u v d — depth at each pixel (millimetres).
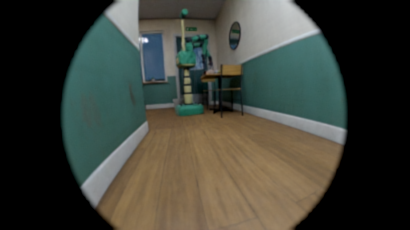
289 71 1326
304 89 1167
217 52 3714
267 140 1054
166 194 533
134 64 1164
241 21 2175
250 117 1948
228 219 403
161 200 499
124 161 795
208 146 1007
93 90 541
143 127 1314
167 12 3069
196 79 3904
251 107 2186
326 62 894
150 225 382
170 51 3544
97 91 574
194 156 862
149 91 3629
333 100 883
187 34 3540
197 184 593
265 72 1739
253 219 392
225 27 2923
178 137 1242
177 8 2935
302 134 1117
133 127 1045
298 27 1099
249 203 463
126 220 391
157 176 661
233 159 798
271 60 1588
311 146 867
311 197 431
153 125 1760
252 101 2145
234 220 397
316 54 977
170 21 3385
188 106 2359
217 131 1363
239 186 562
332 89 881
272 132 1236
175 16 3304
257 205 449
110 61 709
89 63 505
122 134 826
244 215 413
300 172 604
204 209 452
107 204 452
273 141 1024
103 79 632
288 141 997
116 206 450
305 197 441
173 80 3706
